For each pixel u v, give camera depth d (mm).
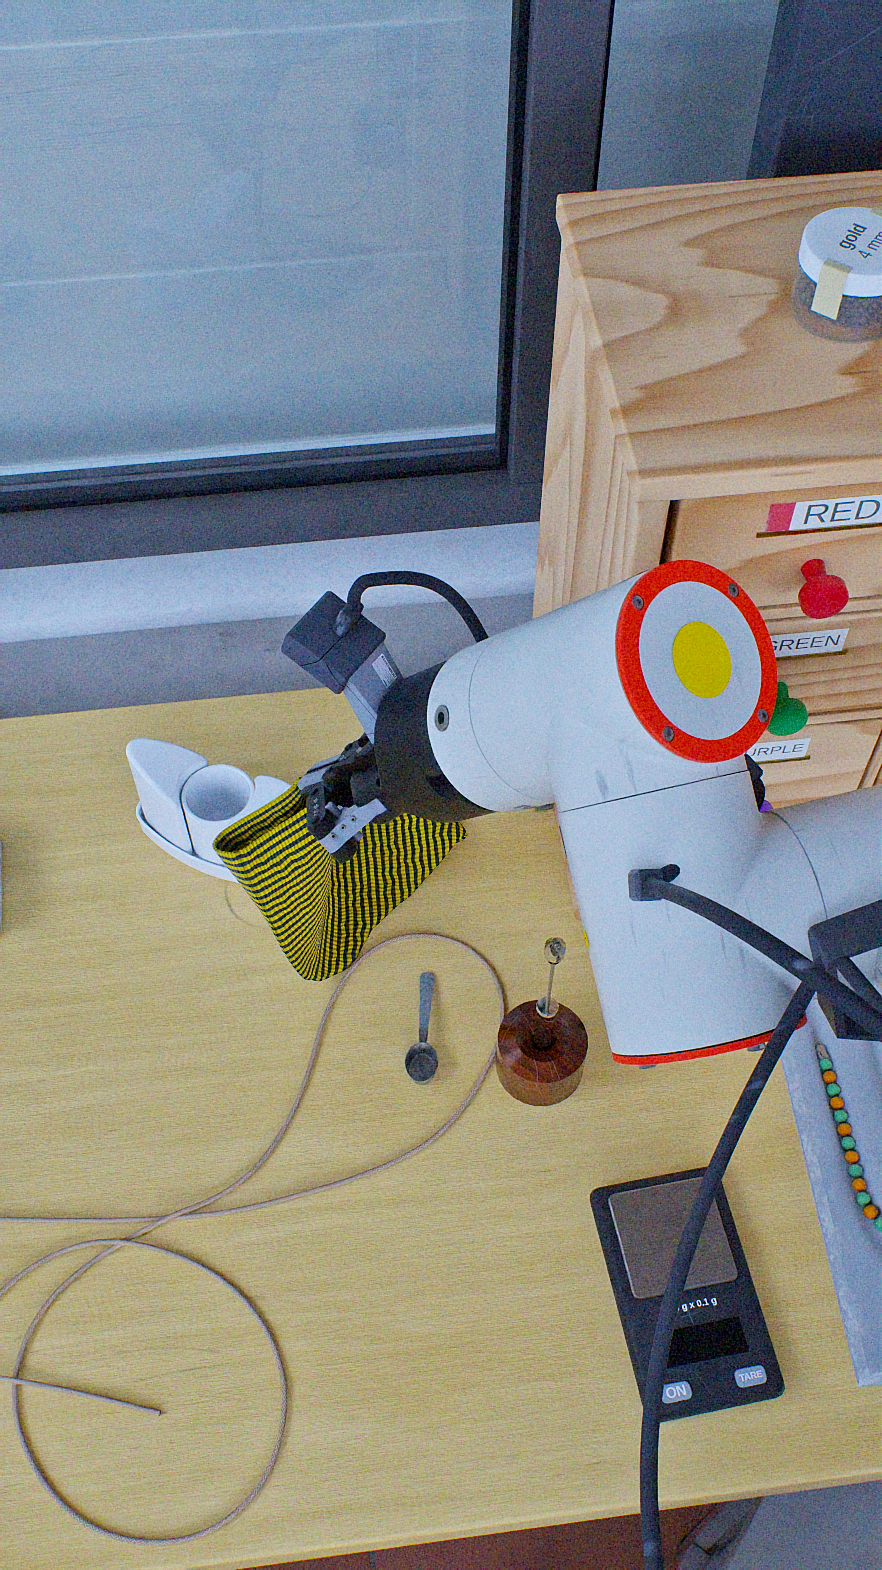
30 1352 784
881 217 654
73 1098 865
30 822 973
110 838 966
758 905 565
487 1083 870
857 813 588
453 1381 776
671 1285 535
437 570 1112
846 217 654
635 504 640
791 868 571
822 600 664
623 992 576
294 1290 802
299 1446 758
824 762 817
